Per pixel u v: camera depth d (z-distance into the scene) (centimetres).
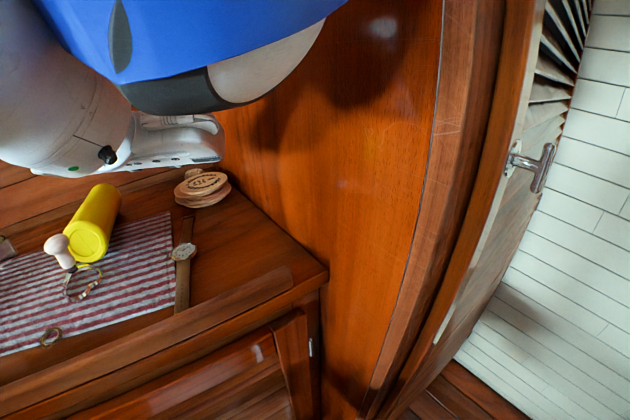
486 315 79.1
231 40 5.6
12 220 41.7
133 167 24.1
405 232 20.2
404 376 33.9
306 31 7.6
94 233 31.5
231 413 36.3
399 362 30.9
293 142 29.9
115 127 14.5
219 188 50.5
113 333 23.9
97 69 6.4
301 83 24.7
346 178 24.3
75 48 6.5
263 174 40.5
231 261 34.7
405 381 34.1
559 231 52.7
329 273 33.3
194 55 5.5
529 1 10.2
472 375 89.4
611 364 44.1
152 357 22.1
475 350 86.6
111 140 14.7
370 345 30.6
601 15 30.5
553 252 55.2
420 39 13.4
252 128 38.3
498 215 23.0
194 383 27.5
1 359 18.7
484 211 18.0
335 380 46.3
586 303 49.2
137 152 19.6
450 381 89.2
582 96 39.5
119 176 54.4
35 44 7.0
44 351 20.7
